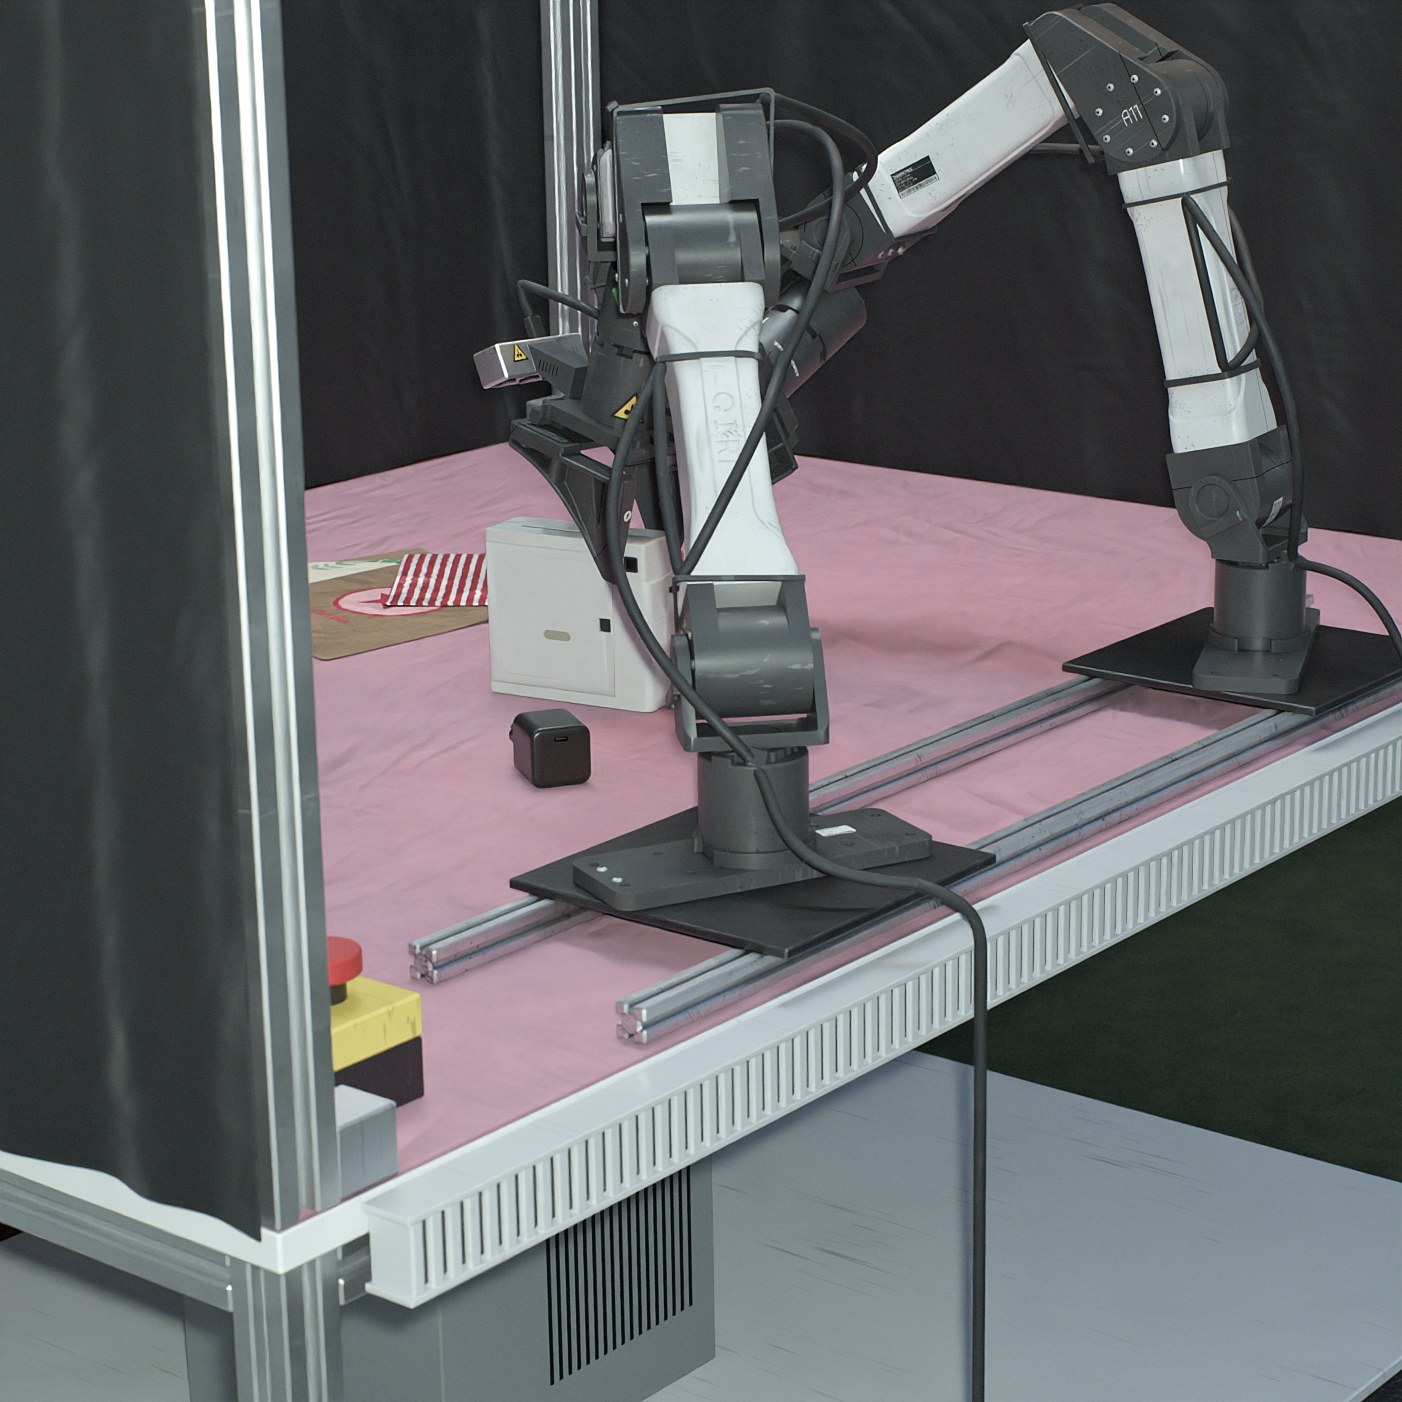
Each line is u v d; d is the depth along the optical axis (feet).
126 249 4.458
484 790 6.835
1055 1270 8.802
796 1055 5.552
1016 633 8.008
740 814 5.930
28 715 4.820
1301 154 8.840
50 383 4.640
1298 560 7.298
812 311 6.088
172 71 4.321
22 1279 8.856
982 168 7.446
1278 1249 8.903
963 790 6.779
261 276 4.455
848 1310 8.593
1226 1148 9.561
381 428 10.005
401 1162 4.999
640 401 6.110
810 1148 9.612
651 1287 8.079
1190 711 7.318
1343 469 8.994
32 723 4.820
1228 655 7.317
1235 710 7.320
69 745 4.796
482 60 10.085
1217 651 7.352
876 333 9.870
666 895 5.854
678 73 10.137
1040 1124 9.754
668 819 6.340
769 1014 5.597
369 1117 4.883
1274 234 8.950
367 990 5.214
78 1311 8.664
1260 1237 8.978
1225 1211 9.144
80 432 4.606
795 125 6.594
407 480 9.889
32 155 4.554
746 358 6.184
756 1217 9.158
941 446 9.831
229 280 4.390
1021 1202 9.224
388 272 9.939
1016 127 7.366
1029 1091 9.999
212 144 4.341
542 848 6.457
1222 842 6.601
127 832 4.722
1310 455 9.031
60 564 4.716
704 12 10.031
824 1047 5.618
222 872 4.615
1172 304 7.271
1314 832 6.920
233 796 4.554
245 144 4.414
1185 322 7.265
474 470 10.015
